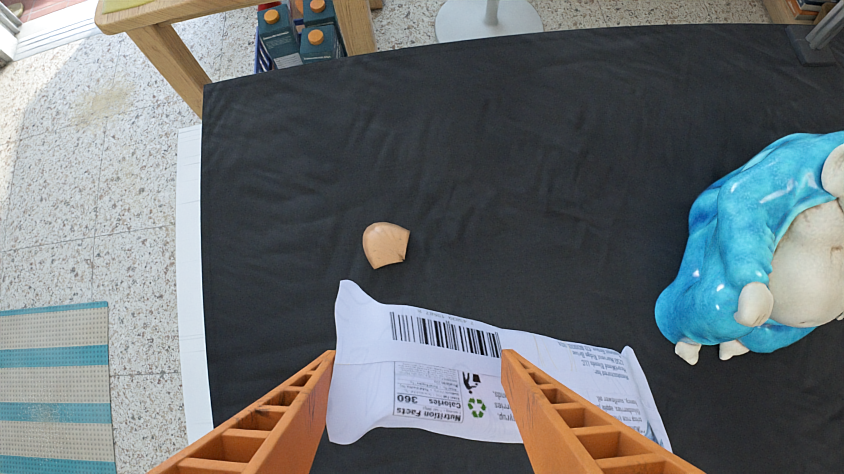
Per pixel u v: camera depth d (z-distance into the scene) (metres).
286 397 0.122
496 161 0.492
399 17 1.439
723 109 0.510
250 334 0.447
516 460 0.414
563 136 0.500
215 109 0.514
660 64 0.526
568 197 0.481
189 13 0.591
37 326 1.177
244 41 1.425
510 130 0.502
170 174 1.304
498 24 1.381
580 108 0.509
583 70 0.522
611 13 1.444
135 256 1.239
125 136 1.343
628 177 0.487
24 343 1.162
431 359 0.163
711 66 0.526
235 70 1.396
